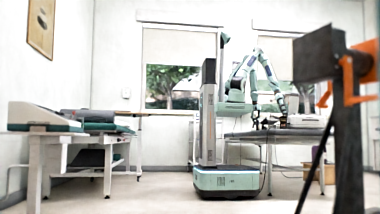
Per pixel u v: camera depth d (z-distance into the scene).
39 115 1.412
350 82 0.801
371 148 4.519
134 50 4.188
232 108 2.206
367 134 4.609
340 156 0.933
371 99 0.731
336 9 4.705
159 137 4.141
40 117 1.412
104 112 2.477
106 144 2.212
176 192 2.490
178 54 4.328
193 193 2.455
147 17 4.204
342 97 0.935
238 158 3.922
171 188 2.691
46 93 2.477
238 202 2.122
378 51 0.421
